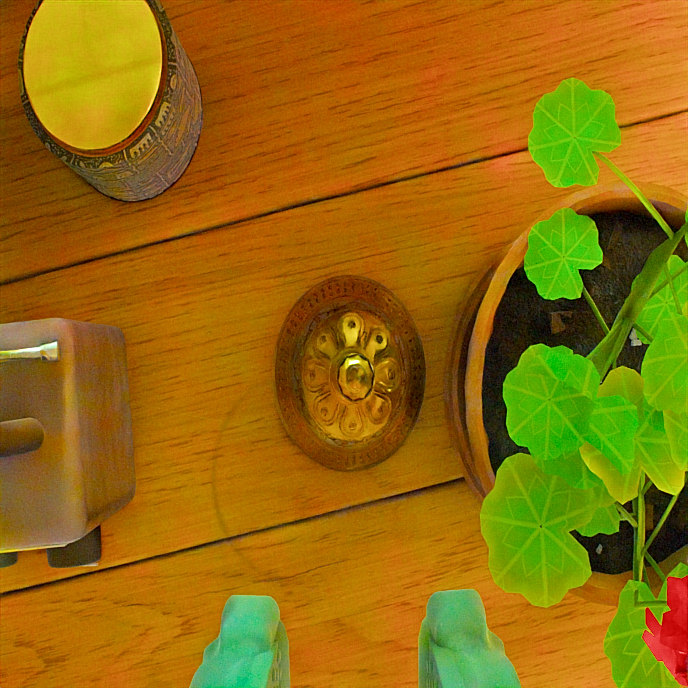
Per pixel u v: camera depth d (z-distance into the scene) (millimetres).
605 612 572
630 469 368
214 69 569
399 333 546
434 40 572
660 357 330
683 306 391
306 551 569
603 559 455
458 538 571
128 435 545
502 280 429
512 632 571
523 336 456
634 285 406
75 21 461
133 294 568
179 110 497
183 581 568
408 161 571
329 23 571
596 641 572
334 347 504
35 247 567
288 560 569
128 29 462
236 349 569
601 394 388
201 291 569
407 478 570
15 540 433
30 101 461
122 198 557
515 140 572
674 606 317
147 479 568
